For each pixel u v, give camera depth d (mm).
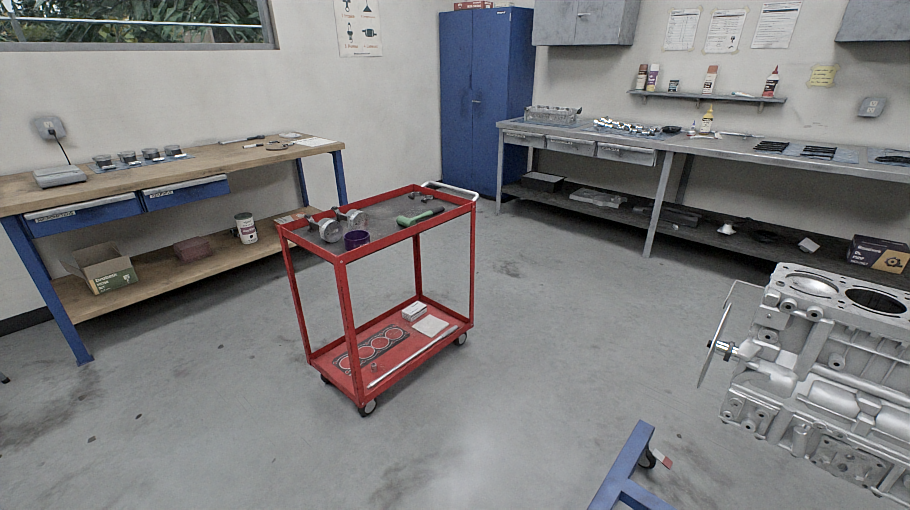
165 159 2480
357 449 1691
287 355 2215
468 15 3818
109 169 2278
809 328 807
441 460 1643
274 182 3328
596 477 1574
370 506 1479
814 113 2798
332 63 3396
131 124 2534
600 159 3916
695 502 1485
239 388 2001
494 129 4064
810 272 875
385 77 3828
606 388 1985
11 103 2140
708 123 3034
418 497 1508
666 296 2715
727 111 3120
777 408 835
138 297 2271
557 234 3632
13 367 2145
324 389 1991
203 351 2249
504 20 3594
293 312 2578
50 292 1978
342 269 1421
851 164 2280
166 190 2162
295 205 3529
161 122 2645
